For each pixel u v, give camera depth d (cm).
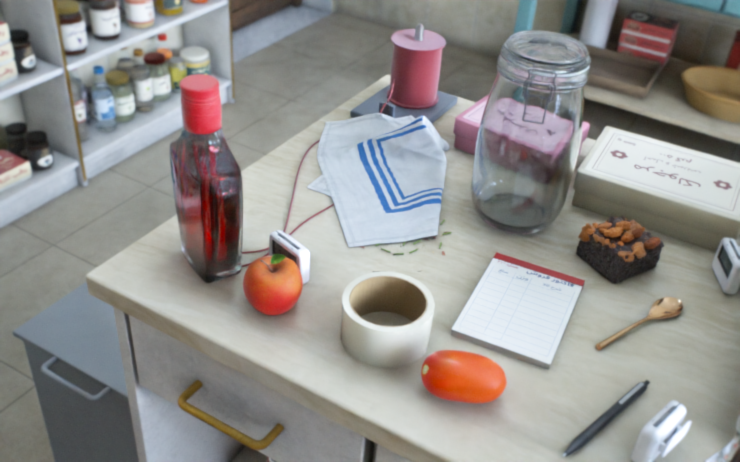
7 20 242.4
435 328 84.5
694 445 74.1
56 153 261.5
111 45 254.8
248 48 362.5
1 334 208.1
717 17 316.4
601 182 101.4
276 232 88.6
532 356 80.8
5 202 239.4
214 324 82.7
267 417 85.3
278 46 366.5
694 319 88.6
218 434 120.0
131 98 277.7
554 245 98.0
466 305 86.4
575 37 340.9
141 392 98.7
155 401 102.1
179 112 296.9
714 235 98.3
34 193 250.7
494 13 363.9
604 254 92.8
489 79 353.5
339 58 360.5
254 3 380.6
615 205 102.5
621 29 338.0
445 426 73.9
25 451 179.5
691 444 74.2
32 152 247.5
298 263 86.5
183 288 86.9
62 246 239.0
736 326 88.1
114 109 273.0
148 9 264.2
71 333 137.7
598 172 102.2
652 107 291.6
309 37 377.2
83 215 252.2
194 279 88.2
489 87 347.0
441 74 354.3
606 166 103.5
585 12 342.4
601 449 73.0
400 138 109.7
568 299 88.4
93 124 278.2
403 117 119.1
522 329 84.0
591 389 79.0
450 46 380.1
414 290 82.8
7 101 255.3
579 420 75.6
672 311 89.1
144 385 95.8
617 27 338.5
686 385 80.3
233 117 309.9
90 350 134.8
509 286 89.6
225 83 310.9
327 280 89.6
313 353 80.3
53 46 237.1
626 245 92.6
